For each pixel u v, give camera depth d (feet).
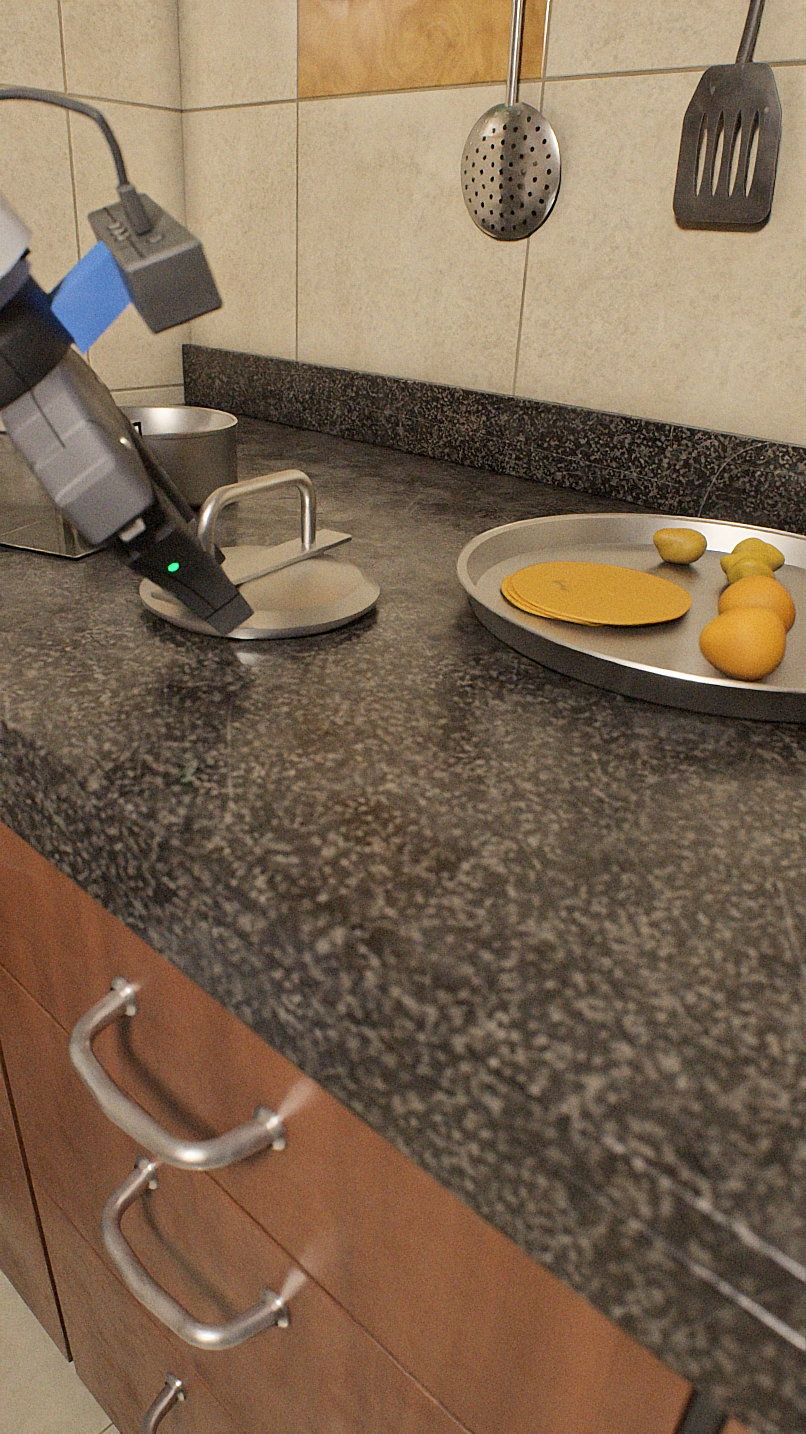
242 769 1.201
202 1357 1.857
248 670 1.476
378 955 0.899
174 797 1.134
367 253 3.024
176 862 1.062
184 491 2.280
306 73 2.959
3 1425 2.811
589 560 2.061
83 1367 2.669
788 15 2.017
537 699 1.430
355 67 2.827
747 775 1.249
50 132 3.082
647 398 2.534
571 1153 0.752
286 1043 1.019
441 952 0.907
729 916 0.977
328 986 0.923
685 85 2.210
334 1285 1.323
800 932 0.958
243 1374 1.720
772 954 0.925
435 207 2.795
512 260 2.678
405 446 3.090
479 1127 0.826
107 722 1.299
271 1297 1.478
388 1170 1.117
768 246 2.203
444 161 2.724
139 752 1.228
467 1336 1.116
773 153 2.072
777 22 2.036
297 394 3.358
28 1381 2.931
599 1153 0.729
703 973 0.896
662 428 2.466
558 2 2.349
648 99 2.279
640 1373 0.911
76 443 1.174
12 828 1.392
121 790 1.142
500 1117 0.801
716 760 1.282
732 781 1.232
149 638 1.574
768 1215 0.667
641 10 2.221
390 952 0.904
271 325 3.428
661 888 1.016
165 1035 1.449
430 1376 1.214
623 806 1.164
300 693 1.410
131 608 1.696
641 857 1.067
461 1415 1.191
